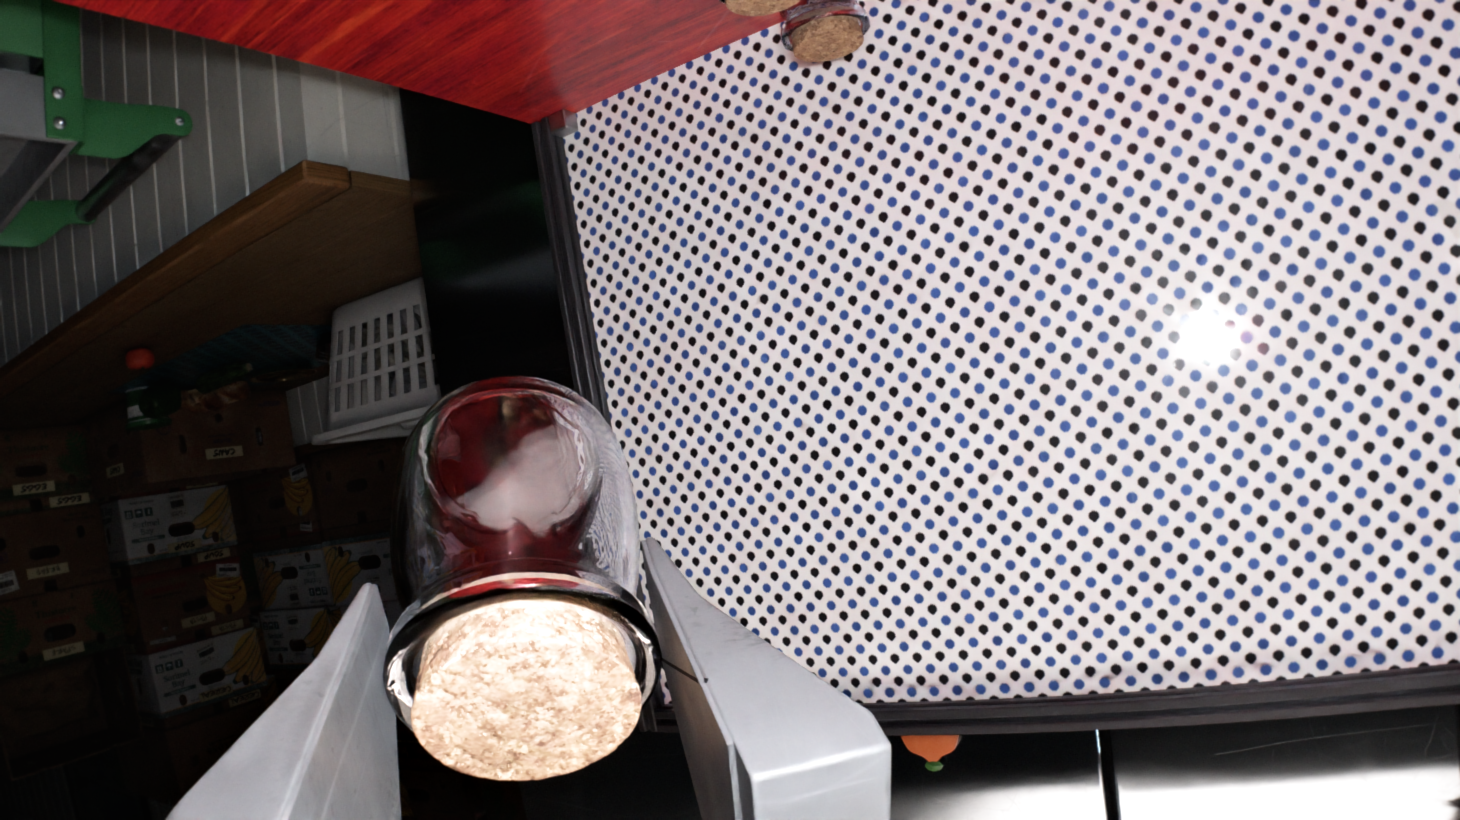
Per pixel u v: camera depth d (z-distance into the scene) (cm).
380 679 16.1
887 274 62.1
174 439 214.9
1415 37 43.6
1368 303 46.6
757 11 45.3
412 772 245.9
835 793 11.6
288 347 189.9
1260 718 49.5
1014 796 71.2
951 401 60.5
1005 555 59.3
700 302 70.1
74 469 225.3
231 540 267.6
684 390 71.5
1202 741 63.4
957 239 59.3
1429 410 45.2
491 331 96.1
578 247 75.5
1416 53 43.7
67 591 218.4
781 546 68.1
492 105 69.8
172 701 238.7
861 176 62.5
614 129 73.2
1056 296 56.3
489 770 16.8
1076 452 56.4
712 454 70.6
